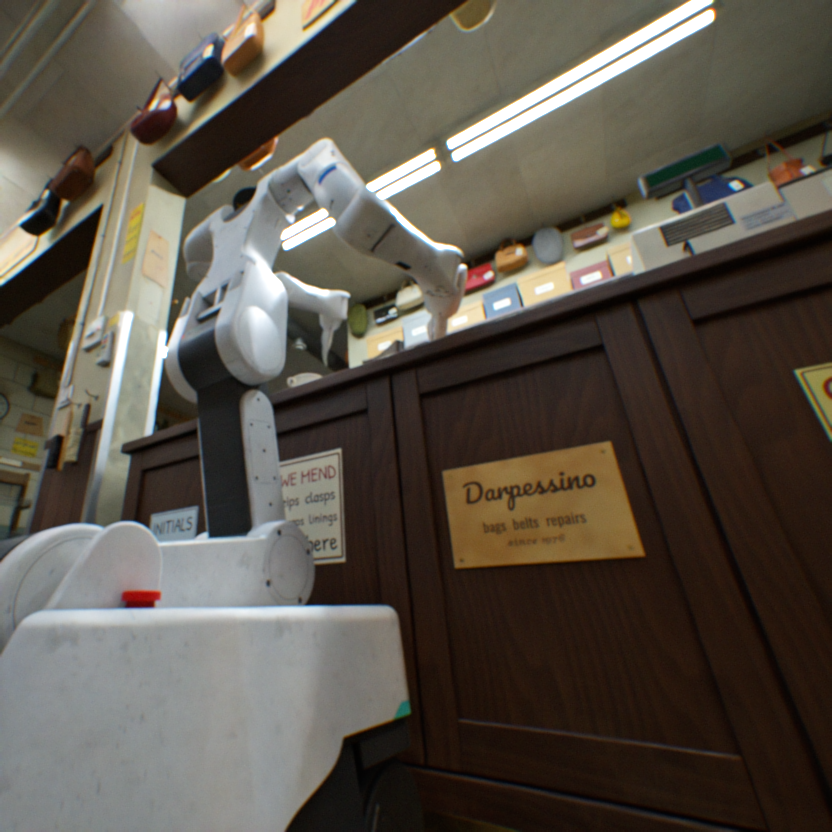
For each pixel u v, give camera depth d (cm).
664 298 78.4
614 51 217.0
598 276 270.7
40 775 34.7
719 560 63.8
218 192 292.9
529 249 327.1
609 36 218.4
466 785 71.2
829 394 64.4
